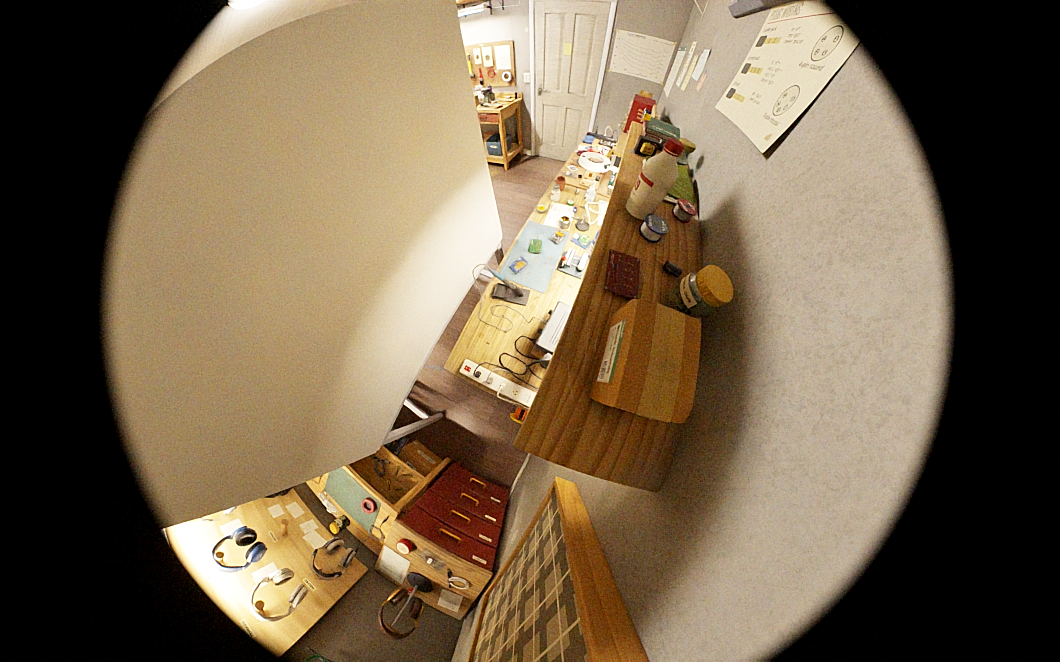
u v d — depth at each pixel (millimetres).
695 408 211
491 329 800
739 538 60
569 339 270
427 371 1505
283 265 197
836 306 63
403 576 368
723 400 170
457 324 1643
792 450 66
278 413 224
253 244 139
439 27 166
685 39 510
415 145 328
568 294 844
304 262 233
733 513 81
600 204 1042
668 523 137
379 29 106
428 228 511
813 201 84
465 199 595
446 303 791
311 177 183
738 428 131
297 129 123
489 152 2249
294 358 256
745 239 202
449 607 315
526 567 244
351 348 408
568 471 513
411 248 487
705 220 328
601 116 1649
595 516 267
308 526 344
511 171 2393
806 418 66
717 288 189
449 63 247
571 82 1403
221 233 90
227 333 124
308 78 89
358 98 169
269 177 124
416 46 171
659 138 460
